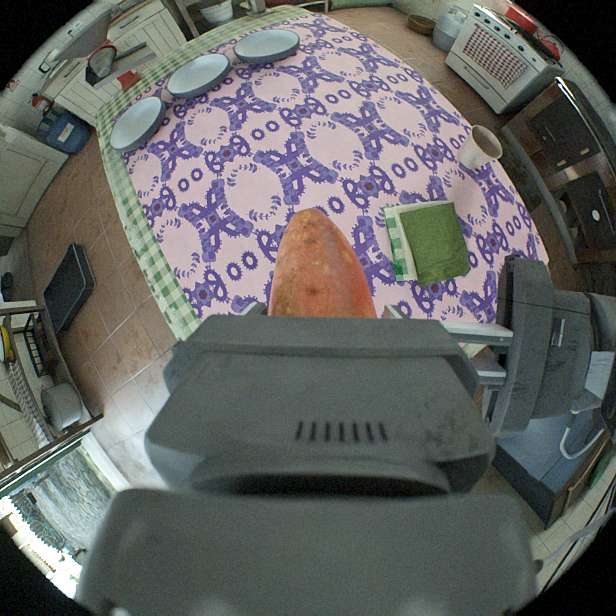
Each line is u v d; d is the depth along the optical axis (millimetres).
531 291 101
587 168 516
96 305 1280
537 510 510
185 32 924
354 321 93
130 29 460
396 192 425
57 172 1255
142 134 398
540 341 99
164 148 441
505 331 118
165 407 53
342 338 81
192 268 453
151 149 443
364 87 409
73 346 1317
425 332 83
